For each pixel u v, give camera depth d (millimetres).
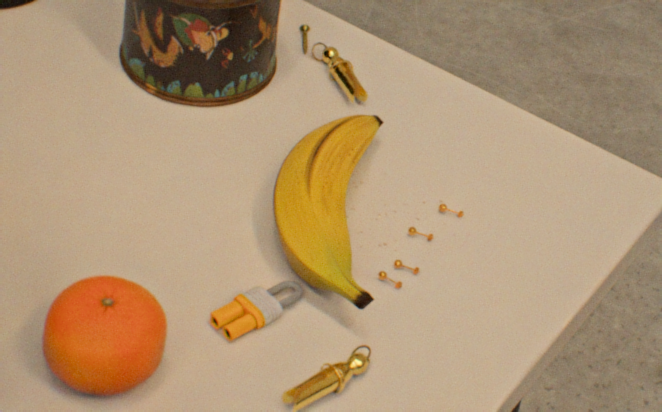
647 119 2399
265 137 1094
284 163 1042
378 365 966
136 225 1017
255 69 1110
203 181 1055
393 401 948
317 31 1185
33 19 1145
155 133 1080
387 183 1081
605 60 2485
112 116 1086
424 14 2498
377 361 968
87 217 1016
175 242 1012
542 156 1125
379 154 1100
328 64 1150
